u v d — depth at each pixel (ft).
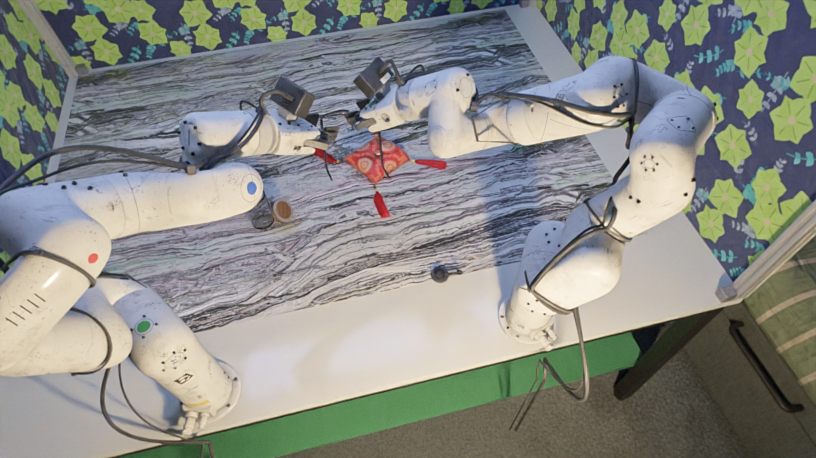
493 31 5.868
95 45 5.385
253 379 3.514
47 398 3.458
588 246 2.499
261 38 5.766
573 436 5.610
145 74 5.497
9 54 4.482
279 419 5.009
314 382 3.496
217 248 4.150
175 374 2.790
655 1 4.113
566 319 3.744
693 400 5.820
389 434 5.651
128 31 5.351
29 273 1.724
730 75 3.529
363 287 3.917
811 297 4.327
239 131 2.618
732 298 3.777
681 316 3.812
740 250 3.766
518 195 4.430
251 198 2.539
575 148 4.752
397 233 4.211
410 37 5.823
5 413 3.403
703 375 5.783
